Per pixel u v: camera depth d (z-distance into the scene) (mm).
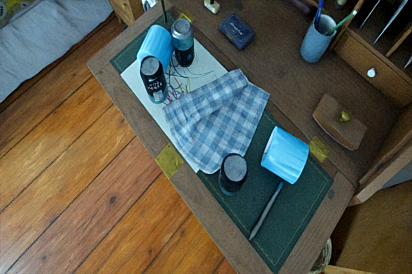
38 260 1139
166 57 544
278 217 468
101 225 1194
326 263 896
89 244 1163
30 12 1285
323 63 598
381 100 558
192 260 1132
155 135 535
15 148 1349
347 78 581
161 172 1292
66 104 1447
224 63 601
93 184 1269
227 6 672
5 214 1218
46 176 1288
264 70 592
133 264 1129
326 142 522
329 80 580
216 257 1135
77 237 1175
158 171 1290
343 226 1052
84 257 1142
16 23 1262
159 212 1214
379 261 696
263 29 640
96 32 1654
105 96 1462
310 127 536
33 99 1464
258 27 643
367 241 817
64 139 1364
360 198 469
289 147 432
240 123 540
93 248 1156
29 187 1267
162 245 1158
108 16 1682
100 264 1131
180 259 1135
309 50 569
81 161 1315
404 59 505
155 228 1186
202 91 571
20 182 1278
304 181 492
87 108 1435
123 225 1193
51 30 1408
